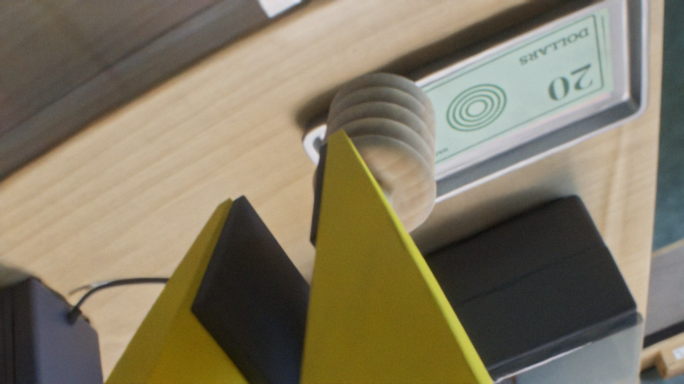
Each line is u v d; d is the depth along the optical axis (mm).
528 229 473
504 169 412
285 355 82
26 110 356
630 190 490
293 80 333
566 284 450
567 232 461
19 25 392
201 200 396
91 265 422
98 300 457
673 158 2078
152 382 58
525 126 393
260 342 77
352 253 53
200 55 312
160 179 372
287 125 360
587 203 494
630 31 339
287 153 379
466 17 320
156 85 318
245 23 308
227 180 387
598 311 437
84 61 349
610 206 504
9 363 388
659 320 3293
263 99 339
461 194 451
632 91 383
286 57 319
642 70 356
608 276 441
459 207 464
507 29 327
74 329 442
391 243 50
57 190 357
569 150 433
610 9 326
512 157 411
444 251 493
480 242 484
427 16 314
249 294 81
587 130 398
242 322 75
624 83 379
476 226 489
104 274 434
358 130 110
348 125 110
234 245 83
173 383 61
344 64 331
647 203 512
